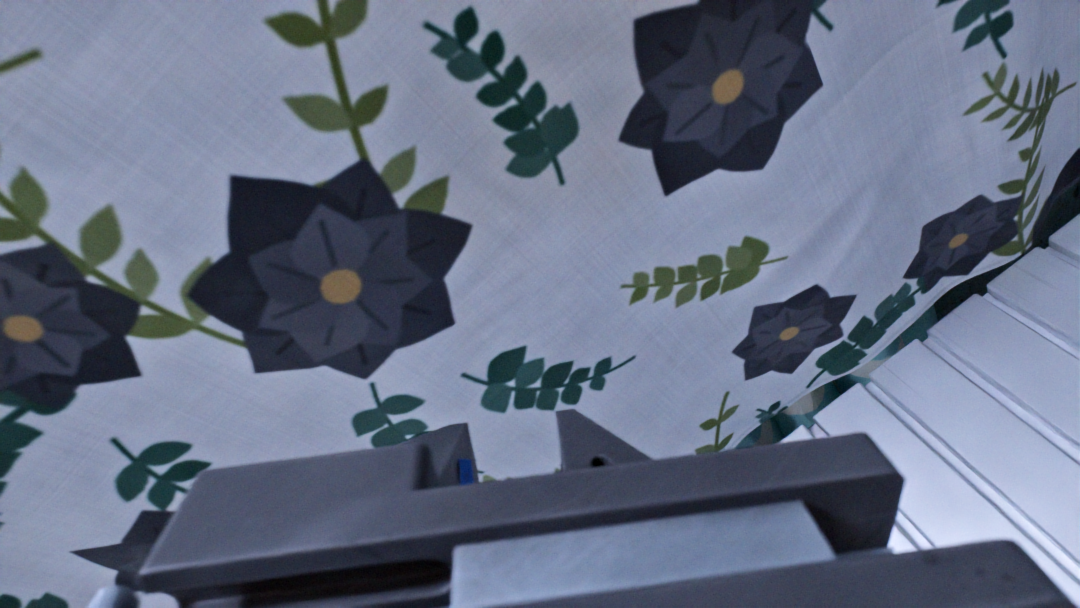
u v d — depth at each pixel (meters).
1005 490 0.383
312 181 0.244
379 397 0.321
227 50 0.208
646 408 0.419
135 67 0.201
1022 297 0.432
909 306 0.452
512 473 0.401
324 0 0.214
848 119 0.322
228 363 0.282
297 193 0.245
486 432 0.365
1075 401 0.385
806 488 0.068
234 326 0.268
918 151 0.361
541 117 0.269
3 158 0.201
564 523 0.068
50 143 0.202
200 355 0.274
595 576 0.063
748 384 0.454
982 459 0.398
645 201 0.316
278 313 0.270
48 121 0.199
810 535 0.065
